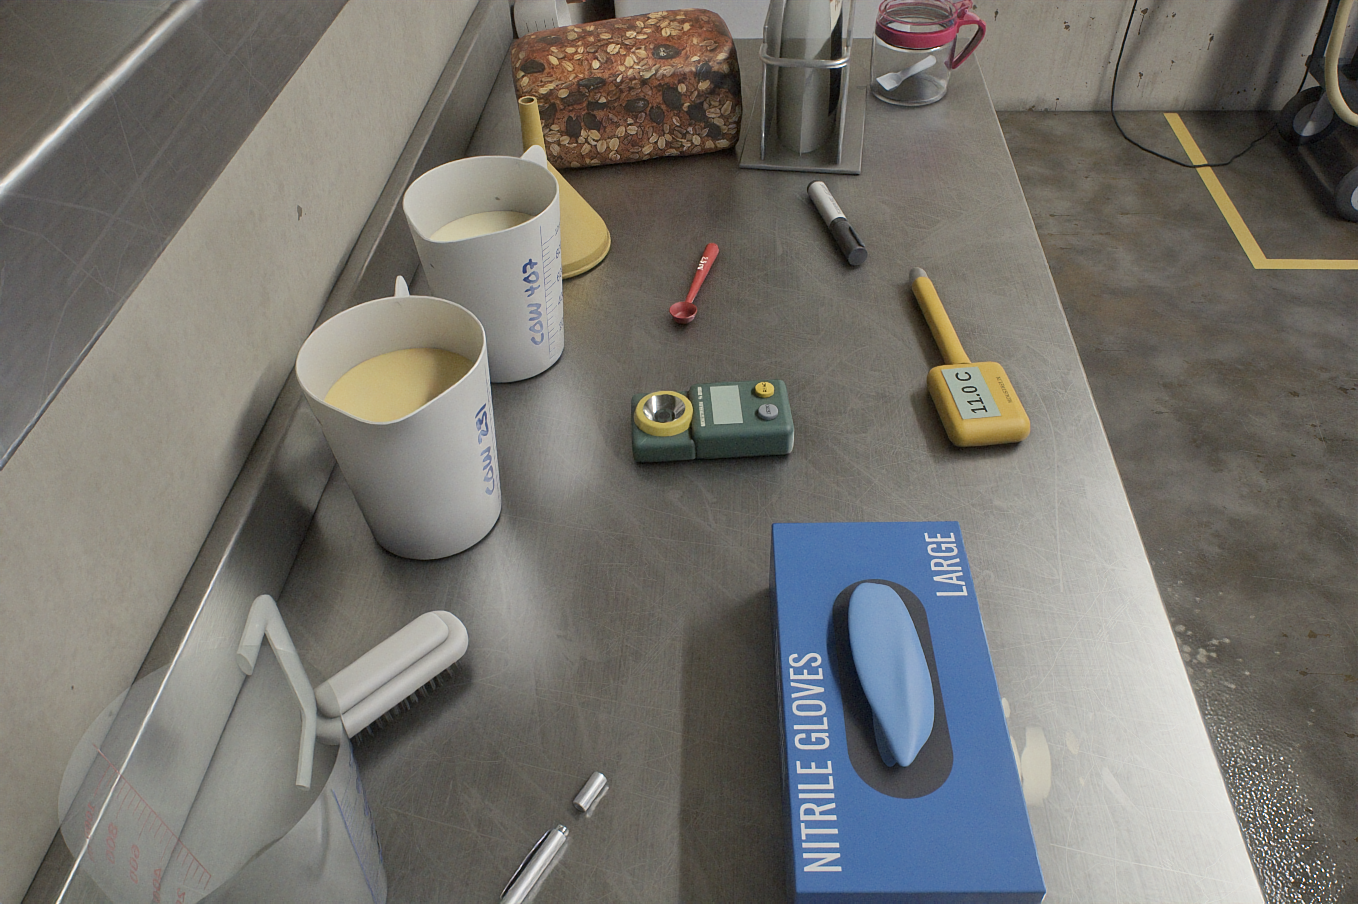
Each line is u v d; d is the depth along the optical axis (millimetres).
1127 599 708
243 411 710
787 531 672
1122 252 2600
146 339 594
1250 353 2305
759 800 610
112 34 172
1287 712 1663
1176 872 574
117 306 165
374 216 934
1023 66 3063
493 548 755
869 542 664
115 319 565
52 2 183
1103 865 577
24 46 170
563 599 720
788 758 557
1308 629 1776
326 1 242
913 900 510
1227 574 1865
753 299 965
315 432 780
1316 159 2903
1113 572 725
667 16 1131
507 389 882
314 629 707
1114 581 719
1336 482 2019
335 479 810
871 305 954
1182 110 3130
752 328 934
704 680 670
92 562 549
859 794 541
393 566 745
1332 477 2029
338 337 712
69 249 152
